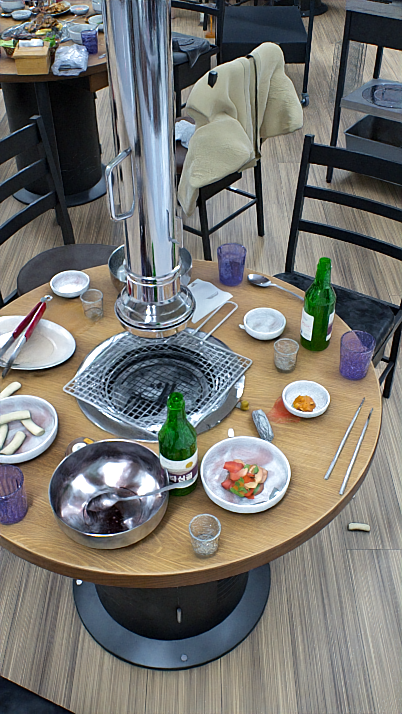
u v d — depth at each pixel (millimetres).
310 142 2037
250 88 2601
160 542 1145
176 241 1178
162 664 1714
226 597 1704
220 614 1742
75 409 1374
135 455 1228
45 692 1681
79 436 1321
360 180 3620
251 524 1171
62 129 3230
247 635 1778
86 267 2222
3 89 3194
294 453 1286
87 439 1285
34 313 1549
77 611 1826
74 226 3292
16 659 1741
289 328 1559
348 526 2025
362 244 2121
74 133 3272
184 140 2877
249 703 1659
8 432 1323
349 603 1849
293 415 1359
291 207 3415
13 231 2170
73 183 3418
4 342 1519
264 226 3283
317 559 1949
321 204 3435
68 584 1895
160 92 1010
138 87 995
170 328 1259
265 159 3807
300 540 1170
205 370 1440
